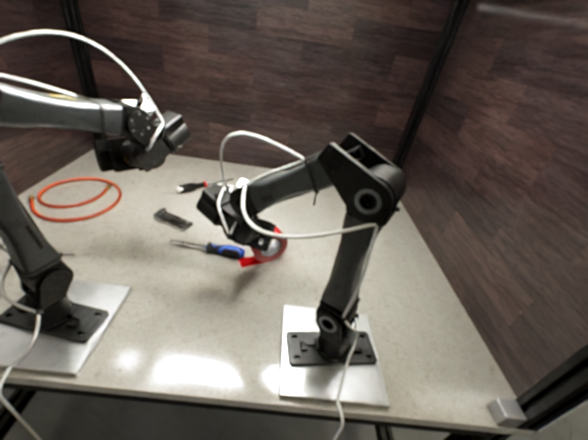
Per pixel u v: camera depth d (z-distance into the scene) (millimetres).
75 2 1015
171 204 1010
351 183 387
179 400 535
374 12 1010
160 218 918
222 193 605
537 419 524
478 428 555
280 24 1041
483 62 845
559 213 564
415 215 1123
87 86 1149
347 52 1082
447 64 1037
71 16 1018
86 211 914
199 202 617
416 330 709
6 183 410
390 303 770
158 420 1183
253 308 697
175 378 542
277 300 727
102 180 1062
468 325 744
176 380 540
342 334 565
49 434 1099
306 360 584
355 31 1044
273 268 818
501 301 672
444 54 1041
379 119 1217
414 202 1145
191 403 562
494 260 708
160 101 1209
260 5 1011
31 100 398
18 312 584
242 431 1192
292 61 1106
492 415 563
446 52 1037
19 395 1007
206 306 683
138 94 1196
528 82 678
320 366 588
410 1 989
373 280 834
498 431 559
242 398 530
